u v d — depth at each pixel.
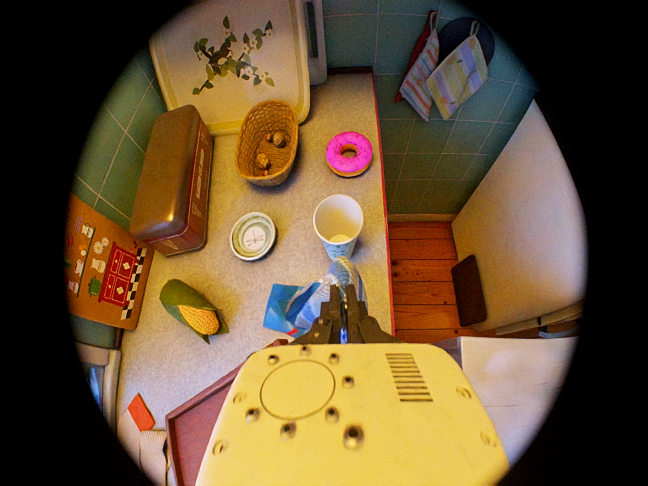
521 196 0.725
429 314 1.178
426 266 1.262
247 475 0.055
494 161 0.904
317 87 0.626
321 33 0.520
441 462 0.055
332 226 0.436
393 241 1.328
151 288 0.470
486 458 0.054
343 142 0.511
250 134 0.544
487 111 0.709
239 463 0.058
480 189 0.980
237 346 0.416
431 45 0.527
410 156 0.923
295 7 0.416
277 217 0.497
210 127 0.589
